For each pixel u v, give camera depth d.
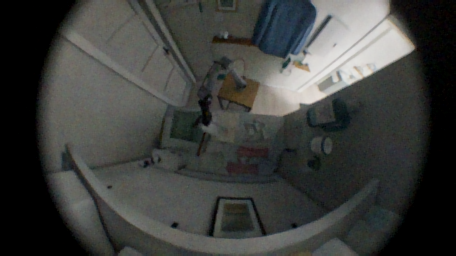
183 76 1.416
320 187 0.306
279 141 0.788
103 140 0.269
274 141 0.786
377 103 0.103
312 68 1.100
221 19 0.633
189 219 0.221
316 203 0.277
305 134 0.402
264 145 0.775
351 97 0.213
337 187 0.213
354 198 0.068
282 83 1.737
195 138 0.713
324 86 1.777
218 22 0.674
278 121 0.823
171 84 1.136
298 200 0.346
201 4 0.455
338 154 0.262
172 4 0.380
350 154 0.201
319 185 0.317
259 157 0.753
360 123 0.174
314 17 0.370
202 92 0.469
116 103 0.369
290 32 0.607
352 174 0.167
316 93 1.991
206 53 1.147
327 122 0.287
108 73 0.255
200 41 0.923
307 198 0.341
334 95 0.307
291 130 0.706
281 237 0.060
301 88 1.728
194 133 0.737
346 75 1.104
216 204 0.331
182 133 0.746
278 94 1.882
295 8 0.359
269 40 0.769
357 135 0.183
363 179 0.116
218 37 0.824
